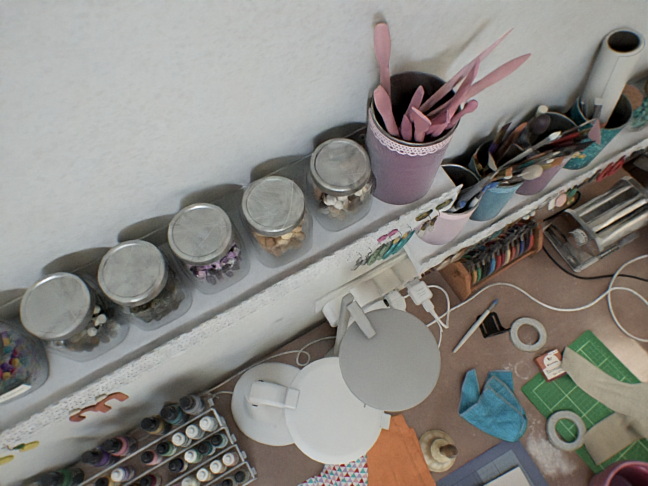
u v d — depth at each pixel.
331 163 0.459
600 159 0.842
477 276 1.173
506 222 0.823
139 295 0.415
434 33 0.455
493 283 1.232
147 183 0.422
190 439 0.982
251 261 0.509
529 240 1.196
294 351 1.175
